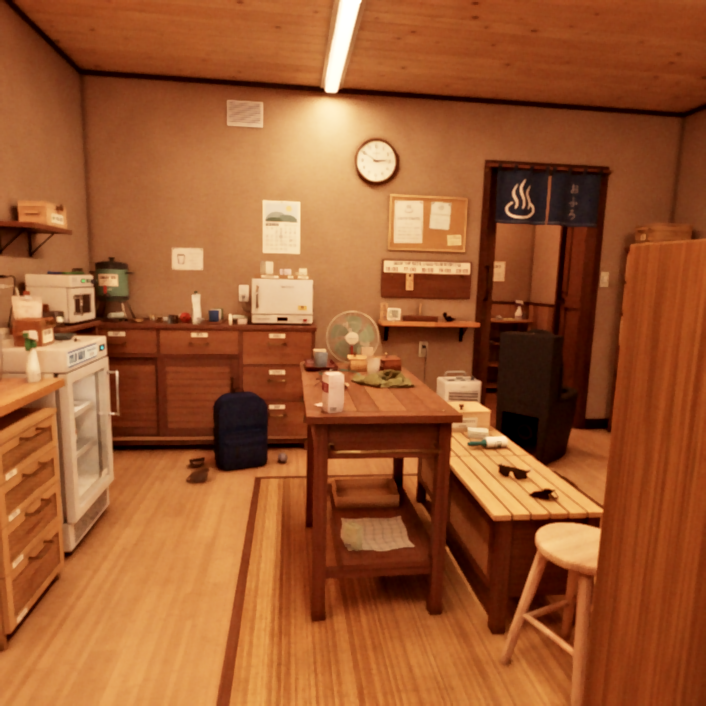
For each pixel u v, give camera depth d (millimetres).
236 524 2461
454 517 2147
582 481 3113
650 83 3373
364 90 3625
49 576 1865
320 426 1679
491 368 5751
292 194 3684
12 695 1439
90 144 3478
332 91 3514
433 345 3981
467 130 3763
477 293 3951
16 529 1646
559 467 3339
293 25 2723
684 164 3933
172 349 3322
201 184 3601
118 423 3383
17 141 2625
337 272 3807
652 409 691
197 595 1910
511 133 3804
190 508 2615
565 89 3518
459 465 2094
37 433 1699
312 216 3724
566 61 3074
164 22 2728
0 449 1540
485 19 2607
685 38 2748
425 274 3872
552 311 5178
